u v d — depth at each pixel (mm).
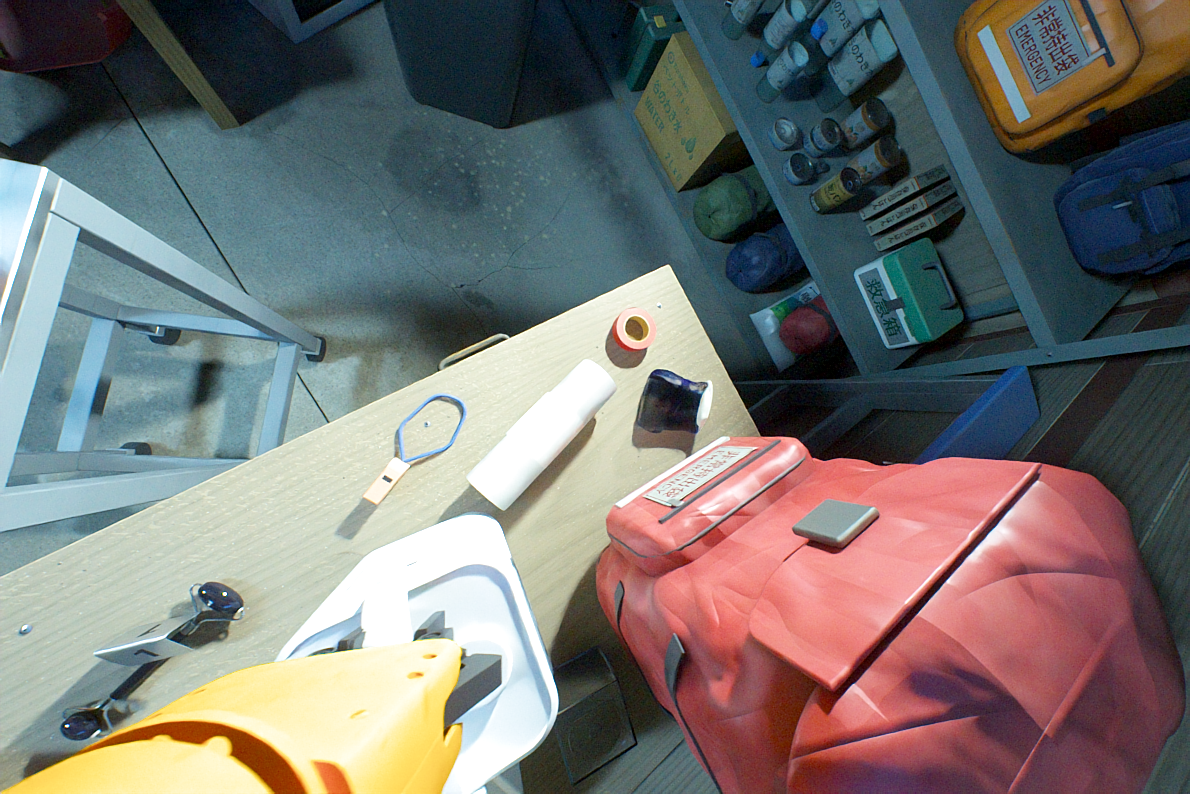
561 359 543
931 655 196
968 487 271
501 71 1135
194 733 99
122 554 376
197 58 1098
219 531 401
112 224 450
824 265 1148
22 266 369
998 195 779
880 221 1186
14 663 345
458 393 493
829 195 1095
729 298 1509
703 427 608
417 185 1261
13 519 388
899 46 769
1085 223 779
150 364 996
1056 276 821
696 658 277
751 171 1397
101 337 819
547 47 1471
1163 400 678
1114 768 219
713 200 1356
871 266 1129
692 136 1293
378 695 136
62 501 434
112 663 366
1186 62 592
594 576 526
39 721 347
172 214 1043
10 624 347
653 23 1263
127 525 379
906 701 185
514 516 500
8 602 348
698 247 1497
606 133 1517
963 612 208
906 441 956
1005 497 248
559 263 1396
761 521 376
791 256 1416
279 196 1129
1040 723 201
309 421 1096
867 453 994
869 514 281
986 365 911
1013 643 206
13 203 368
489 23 1001
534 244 1372
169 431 994
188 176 1063
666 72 1250
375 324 1177
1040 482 257
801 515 348
